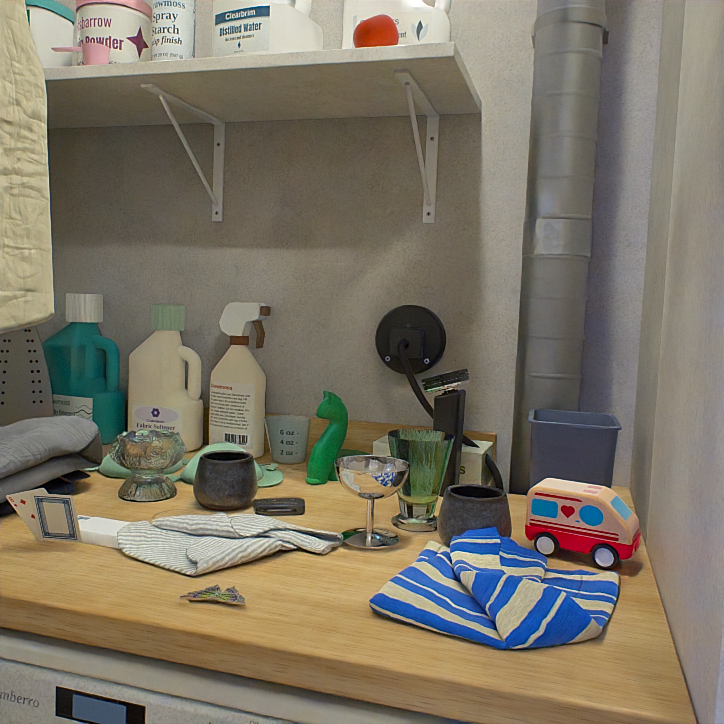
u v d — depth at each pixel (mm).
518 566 752
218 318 1357
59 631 647
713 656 470
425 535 878
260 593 685
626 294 1147
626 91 1128
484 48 1186
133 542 782
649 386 959
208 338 1366
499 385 1214
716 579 476
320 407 1113
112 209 1408
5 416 1217
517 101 1176
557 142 1066
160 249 1383
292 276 1309
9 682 678
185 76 1058
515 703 531
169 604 653
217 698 617
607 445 919
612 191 1143
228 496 930
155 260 1388
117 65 1068
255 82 1074
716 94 591
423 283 1240
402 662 564
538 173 1086
